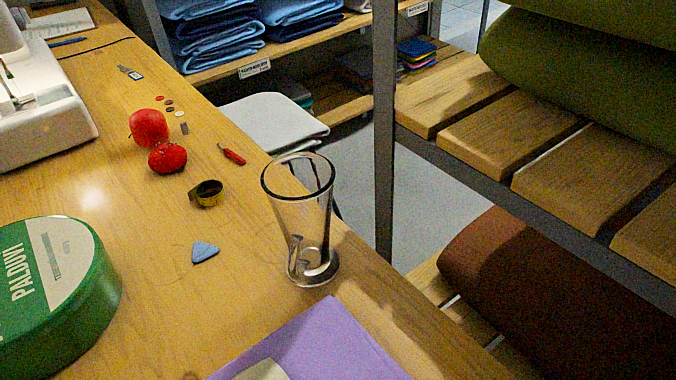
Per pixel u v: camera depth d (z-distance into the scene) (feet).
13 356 1.433
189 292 1.787
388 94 1.707
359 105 6.836
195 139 2.621
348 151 6.625
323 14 5.740
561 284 2.305
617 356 2.025
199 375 1.521
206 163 2.435
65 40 3.874
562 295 2.254
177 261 1.916
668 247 1.143
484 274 2.453
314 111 6.792
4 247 1.701
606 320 2.135
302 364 1.437
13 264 1.631
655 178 1.342
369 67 7.044
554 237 1.365
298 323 1.536
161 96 3.035
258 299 1.739
